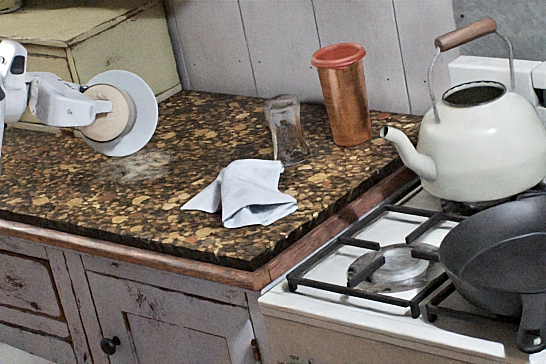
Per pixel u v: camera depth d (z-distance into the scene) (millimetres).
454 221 2121
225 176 2336
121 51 2778
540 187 2150
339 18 2584
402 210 2178
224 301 2263
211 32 2808
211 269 2210
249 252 2183
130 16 2777
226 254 2194
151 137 2705
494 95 2239
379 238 2161
